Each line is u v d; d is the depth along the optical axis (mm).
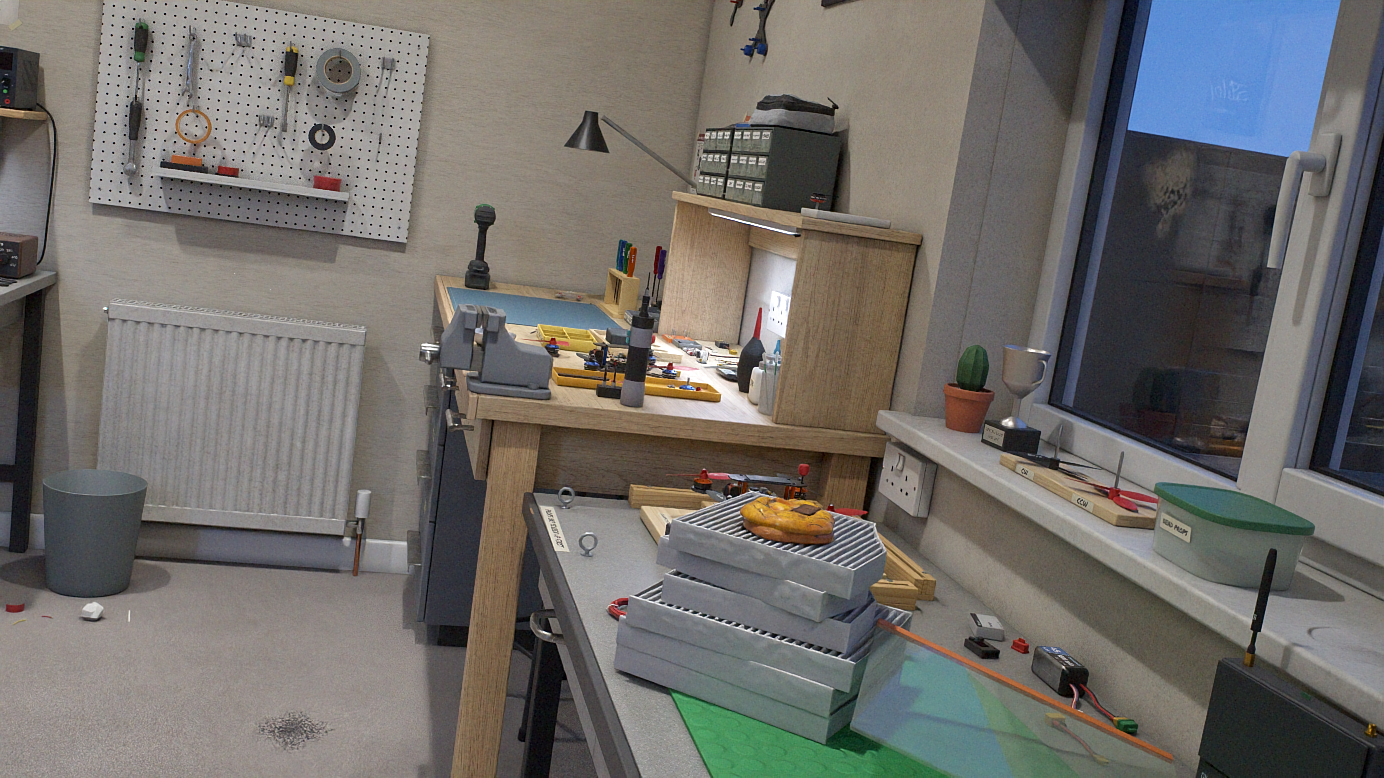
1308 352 1448
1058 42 2028
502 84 3691
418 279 3739
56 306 3542
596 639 1440
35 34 3410
